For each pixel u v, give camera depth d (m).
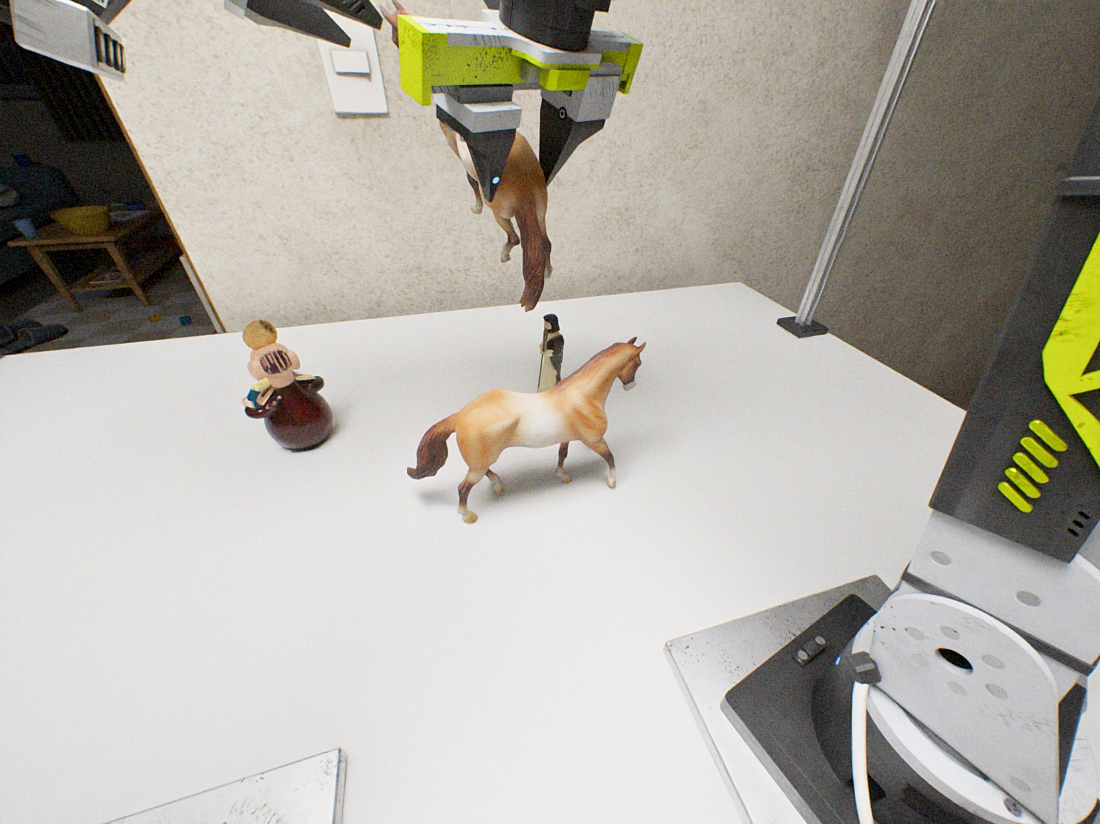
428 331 0.733
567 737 0.277
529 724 0.282
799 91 0.832
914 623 0.184
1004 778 0.178
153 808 0.236
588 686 0.301
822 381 0.629
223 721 0.280
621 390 0.600
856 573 0.376
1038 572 0.148
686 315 0.806
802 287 1.125
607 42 0.295
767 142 0.870
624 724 0.283
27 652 0.311
